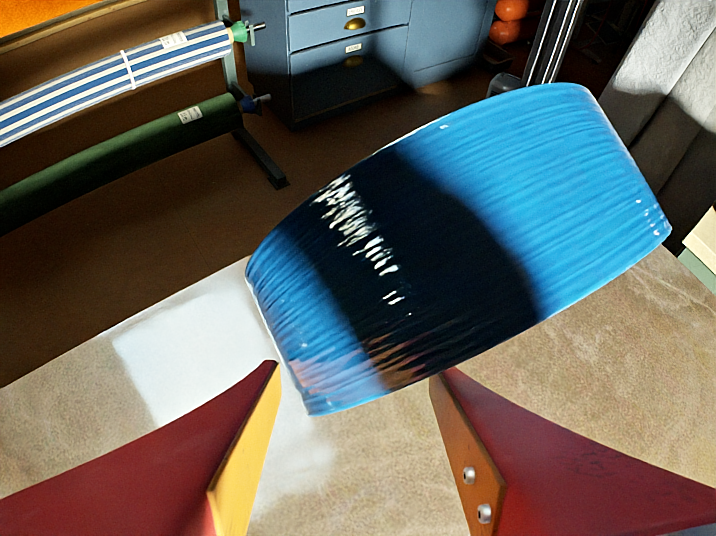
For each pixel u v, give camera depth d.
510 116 0.094
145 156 1.310
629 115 1.359
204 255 1.466
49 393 0.437
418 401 0.469
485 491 0.069
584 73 2.452
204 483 0.063
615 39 2.731
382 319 0.095
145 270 1.414
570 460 0.065
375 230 0.095
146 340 0.490
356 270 0.097
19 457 0.388
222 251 1.480
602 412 0.465
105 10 2.678
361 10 1.561
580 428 0.454
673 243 1.462
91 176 1.231
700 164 1.208
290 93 1.686
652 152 1.325
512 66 2.394
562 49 0.612
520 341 0.519
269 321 0.127
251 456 0.087
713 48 0.988
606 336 0.527
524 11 2.313
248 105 1.470
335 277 0.100
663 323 0.543
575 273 0.086
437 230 0.090
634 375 0.495
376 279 0.095
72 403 0.434
